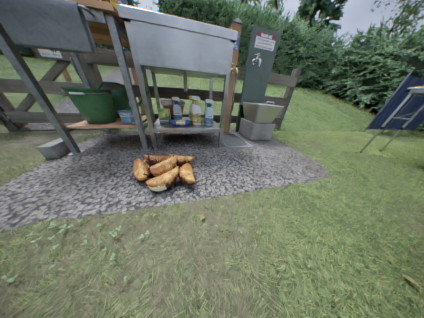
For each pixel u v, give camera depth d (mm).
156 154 953
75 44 536
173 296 292
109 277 313
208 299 292
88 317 253
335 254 398
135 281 310
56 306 263
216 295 299
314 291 315
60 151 822
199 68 768
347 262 379
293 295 306
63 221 434
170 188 628
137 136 1296
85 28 542
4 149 871
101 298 279
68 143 829
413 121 3024
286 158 1055
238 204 567
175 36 655
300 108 3229
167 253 372
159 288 302
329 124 2686
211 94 1355
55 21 485
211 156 986
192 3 3663
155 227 442
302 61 5454
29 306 259
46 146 755
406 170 1025
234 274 338
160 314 266
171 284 311
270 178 769
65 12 480
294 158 1068
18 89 1044
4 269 308
